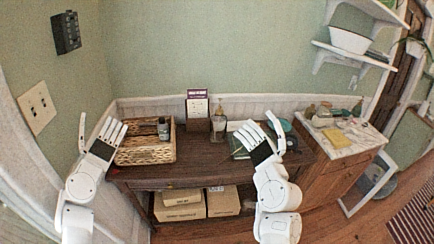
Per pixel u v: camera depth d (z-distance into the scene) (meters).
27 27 0.214
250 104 0.969
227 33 0.725
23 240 0.644
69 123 0.435
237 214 1.066
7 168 0.169
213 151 0.772
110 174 0.612
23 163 0.219
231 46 0.764
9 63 0.184
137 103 0.846
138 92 0.823
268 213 0.362
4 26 0.145
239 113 0.994
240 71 0.844
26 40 0.222
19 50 0.207
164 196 0.904
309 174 0.879
